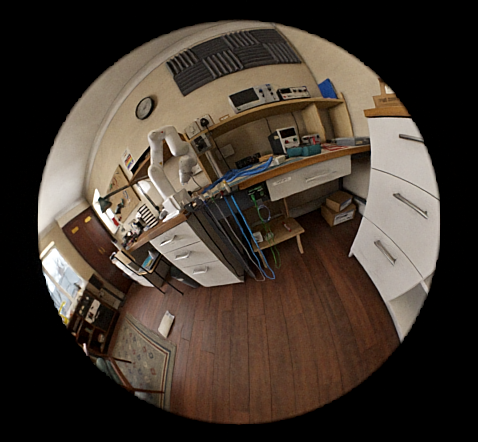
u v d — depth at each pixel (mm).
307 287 546
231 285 824
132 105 336
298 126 616
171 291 995
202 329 552
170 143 386
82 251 603
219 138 715
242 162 667
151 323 642
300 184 364
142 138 604
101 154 521
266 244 717
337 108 332
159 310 789
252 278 803
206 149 539
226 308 662
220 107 551
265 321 490
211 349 402
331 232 751
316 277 563
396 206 116
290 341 326
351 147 237
